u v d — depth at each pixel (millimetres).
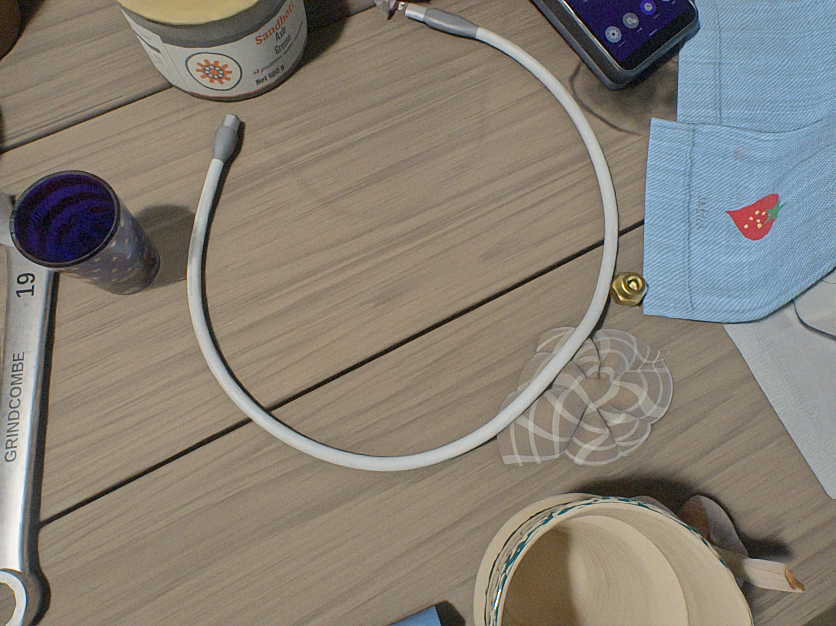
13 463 265
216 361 282
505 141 330
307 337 294
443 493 273
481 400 286
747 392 290
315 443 273
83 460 274
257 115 332
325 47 347
